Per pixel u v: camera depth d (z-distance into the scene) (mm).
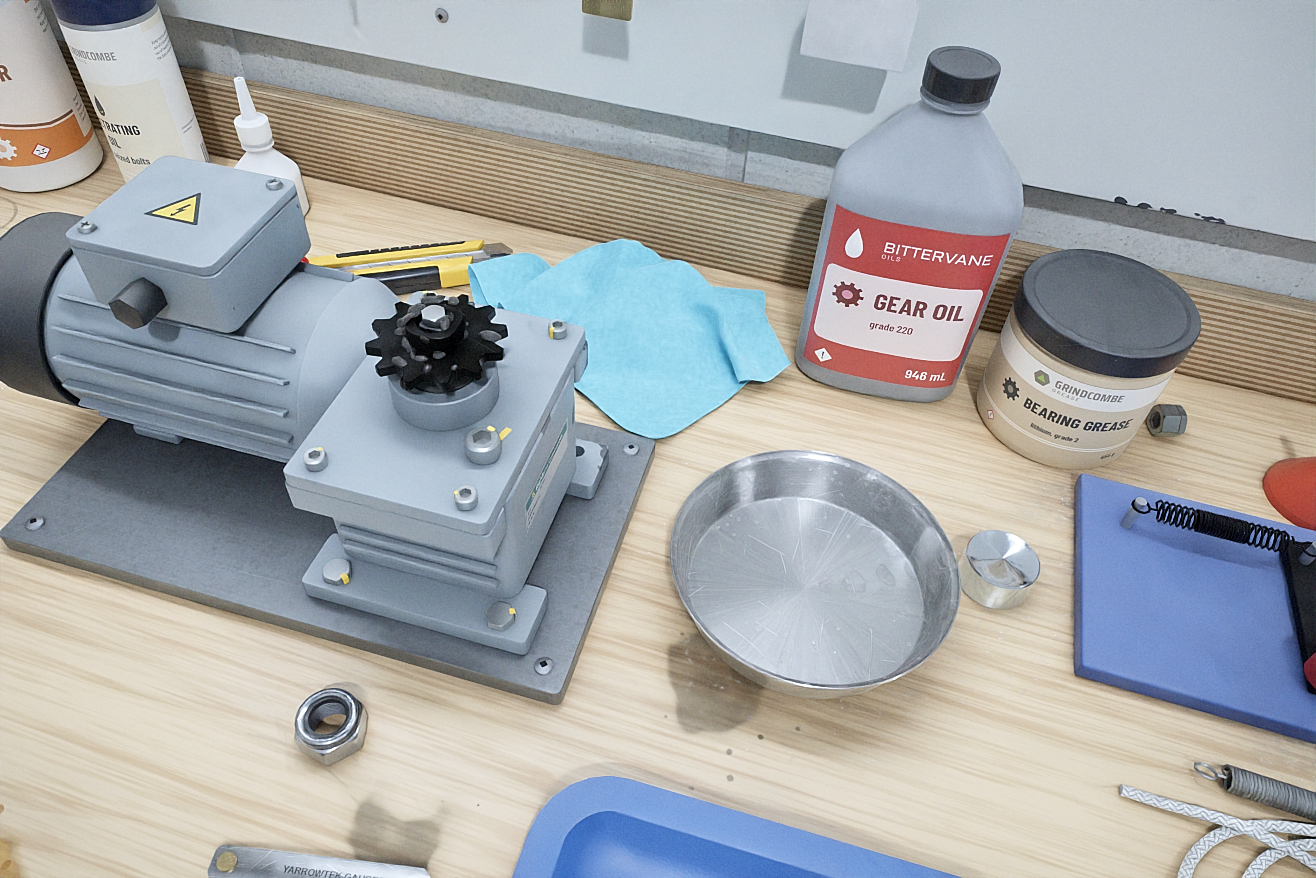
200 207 461
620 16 559
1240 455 602
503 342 476
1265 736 469
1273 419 626
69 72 730
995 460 590
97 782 429
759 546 521
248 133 677
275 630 486
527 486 442
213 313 449
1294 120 516
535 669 462
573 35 612
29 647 474
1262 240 589
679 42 593
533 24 616
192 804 424
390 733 450
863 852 398
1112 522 544
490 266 659
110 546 503
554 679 460
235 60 742
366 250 683
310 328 471
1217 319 616
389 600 473
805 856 396
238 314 457
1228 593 513
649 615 502
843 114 593
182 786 429
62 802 422
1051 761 455
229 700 459
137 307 435
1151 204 572
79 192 749
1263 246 591
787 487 542
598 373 626
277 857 403
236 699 459
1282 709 466
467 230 735
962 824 432
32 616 486
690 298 635
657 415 602
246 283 457
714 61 595
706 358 631
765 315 642
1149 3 498
